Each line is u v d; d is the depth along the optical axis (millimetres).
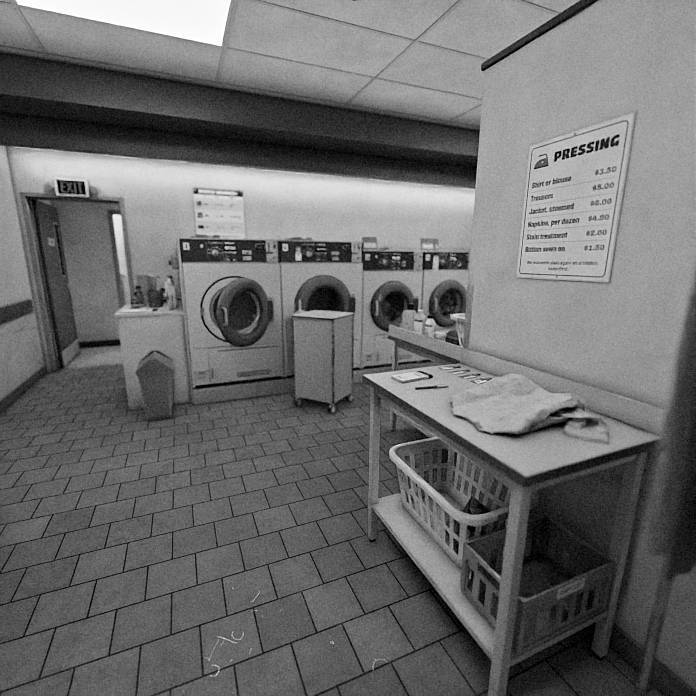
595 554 1303
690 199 1080
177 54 2878
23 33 2616
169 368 3283
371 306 4263
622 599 1354
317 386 3561
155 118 3401
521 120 1568
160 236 4914
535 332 1593
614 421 1262
